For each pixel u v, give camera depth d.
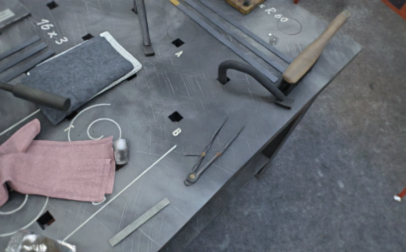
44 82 0.685
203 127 0.684
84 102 0.675
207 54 0.792
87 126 0.666
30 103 0.686
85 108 0.688
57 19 0.818
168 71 0.757
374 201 1.489
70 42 0.782
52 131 0.655
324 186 1.510
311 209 1.449
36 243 0.444
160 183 0.613
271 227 1.396
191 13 0.860
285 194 1.477
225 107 0.714
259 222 1.403
